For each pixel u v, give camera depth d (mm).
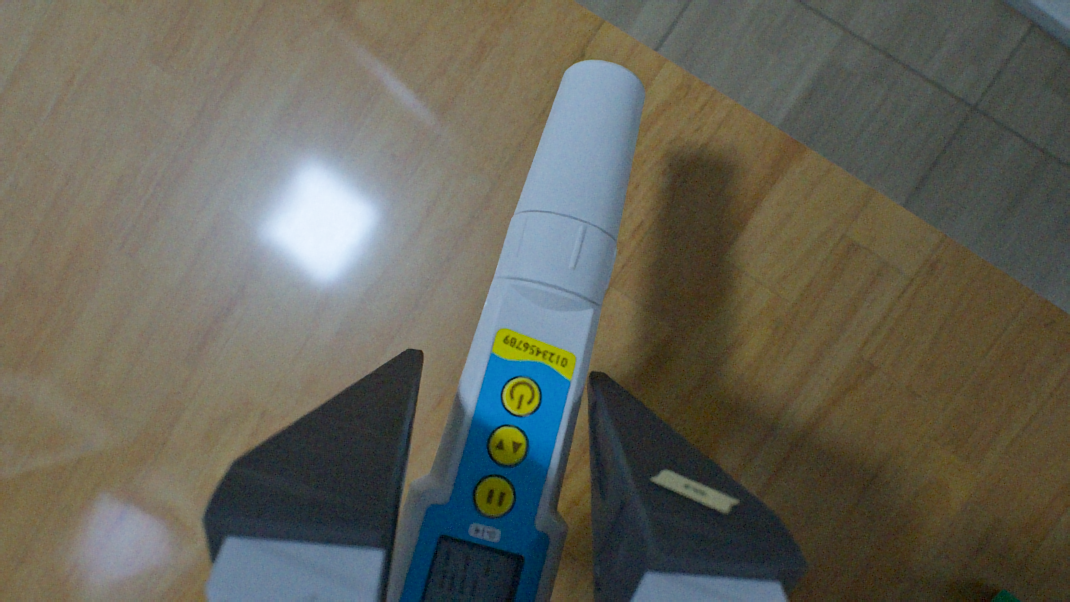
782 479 212
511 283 137
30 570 254
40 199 248
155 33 239
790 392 211
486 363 135
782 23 938
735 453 214
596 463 132
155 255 242
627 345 218
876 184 927
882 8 918
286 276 234
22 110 248
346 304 232
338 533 88
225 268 238
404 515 131
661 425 130
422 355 143
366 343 231
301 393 235
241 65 234
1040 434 201
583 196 139
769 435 213
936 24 908
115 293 244
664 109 214
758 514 106
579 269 137
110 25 241
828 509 211
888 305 206
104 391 246
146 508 246
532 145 220
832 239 208
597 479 129
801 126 939
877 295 207
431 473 135
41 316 249
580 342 138
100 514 248
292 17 231
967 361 203
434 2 224
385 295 229
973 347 203
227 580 82
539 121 220
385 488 96
